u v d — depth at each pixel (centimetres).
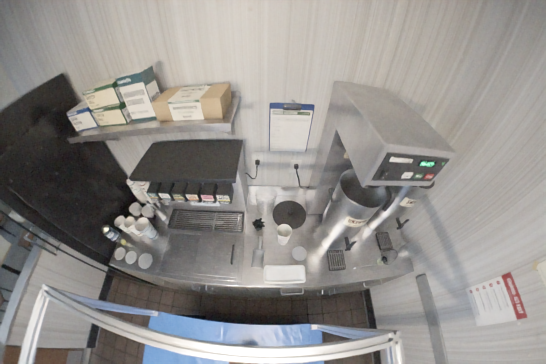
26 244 115.0
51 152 55.5
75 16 37.7
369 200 88.6
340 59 66.1
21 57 38.4
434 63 59.9
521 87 31.3
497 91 43.1
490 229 50.3
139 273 96.2
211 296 158.7
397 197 89.3
